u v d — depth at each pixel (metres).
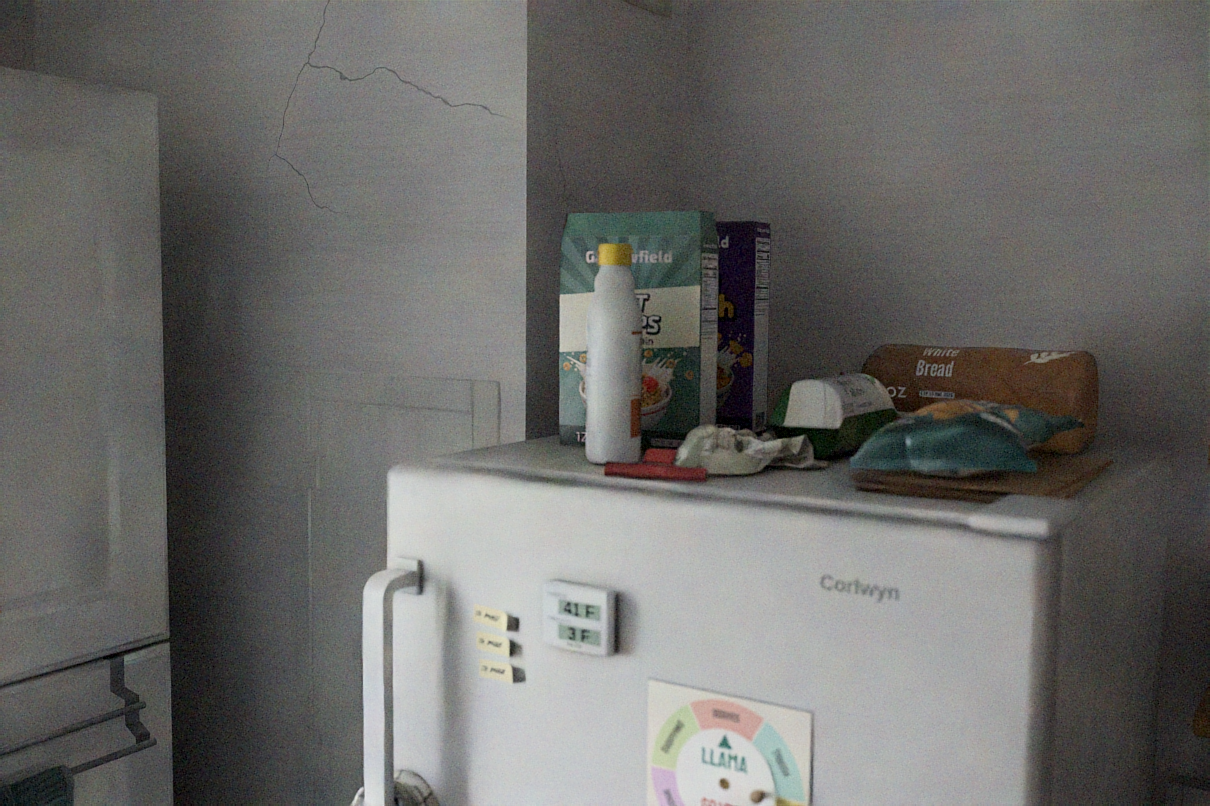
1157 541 1.474
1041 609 0.970
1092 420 1.497
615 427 1.326
